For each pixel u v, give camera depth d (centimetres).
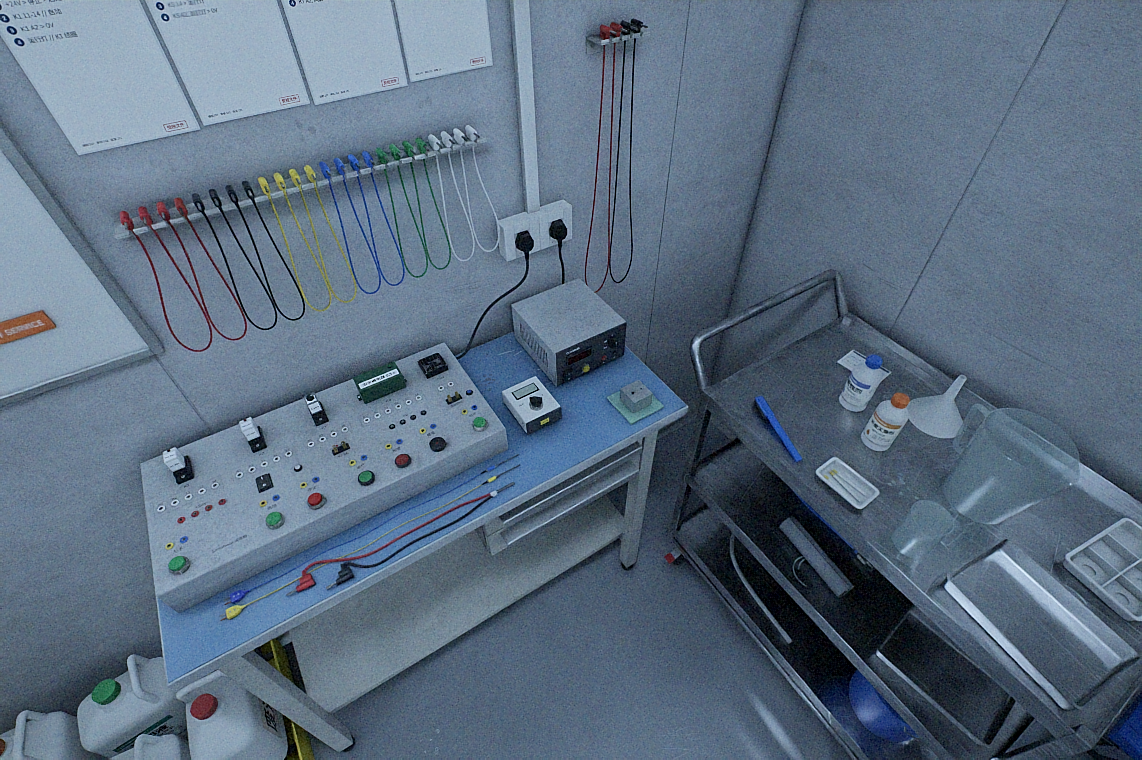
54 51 69.5
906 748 135.8
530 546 170.7
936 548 105.6
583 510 179.1
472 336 130.2
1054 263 109.1
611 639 170.9
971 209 117.9
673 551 180.7
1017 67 102.1
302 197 93.2
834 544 140.5
